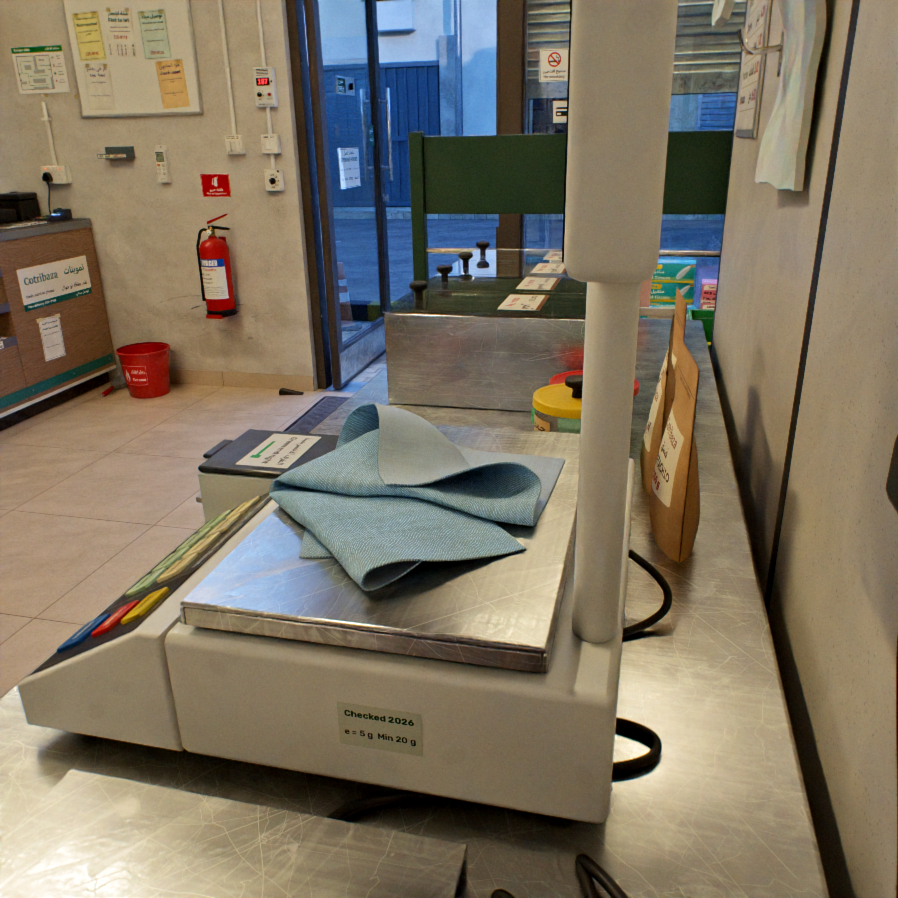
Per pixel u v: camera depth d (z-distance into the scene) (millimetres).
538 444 686
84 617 2289
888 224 472
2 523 2869
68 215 4142
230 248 4111
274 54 3704
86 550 2666
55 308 4021
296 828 423
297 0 3661
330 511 529
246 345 4293
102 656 484
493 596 462
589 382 402
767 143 871
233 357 4339
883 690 421
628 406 403
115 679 489
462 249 1772
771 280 909
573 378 773
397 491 558
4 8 3936
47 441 3651
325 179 3908
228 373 4375
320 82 3768
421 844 412
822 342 625
